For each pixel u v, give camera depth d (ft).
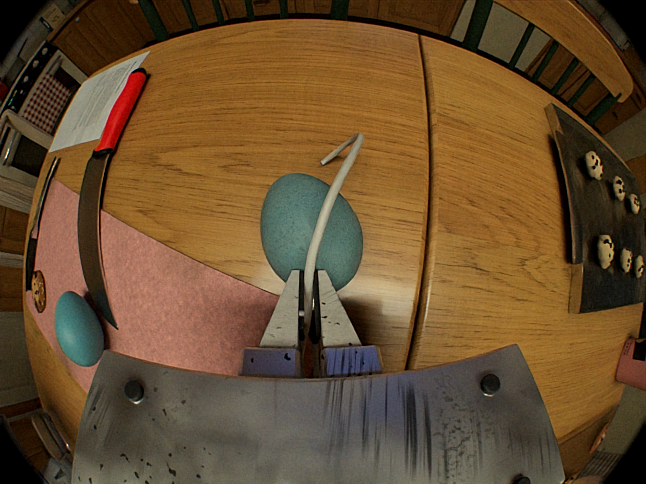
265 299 0.565
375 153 0.617
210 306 0.566
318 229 0.324
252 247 0.593
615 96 0.381
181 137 0.645
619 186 0.508
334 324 0.282
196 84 0.677
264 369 0.218
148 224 0.611
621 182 0.491
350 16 3.522
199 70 0.688
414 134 0.623
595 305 0.519
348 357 0.234
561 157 0.549
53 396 0.512
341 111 0.637
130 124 0.670
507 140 0.619
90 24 1.533
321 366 0.229
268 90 0.656
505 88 0.652
